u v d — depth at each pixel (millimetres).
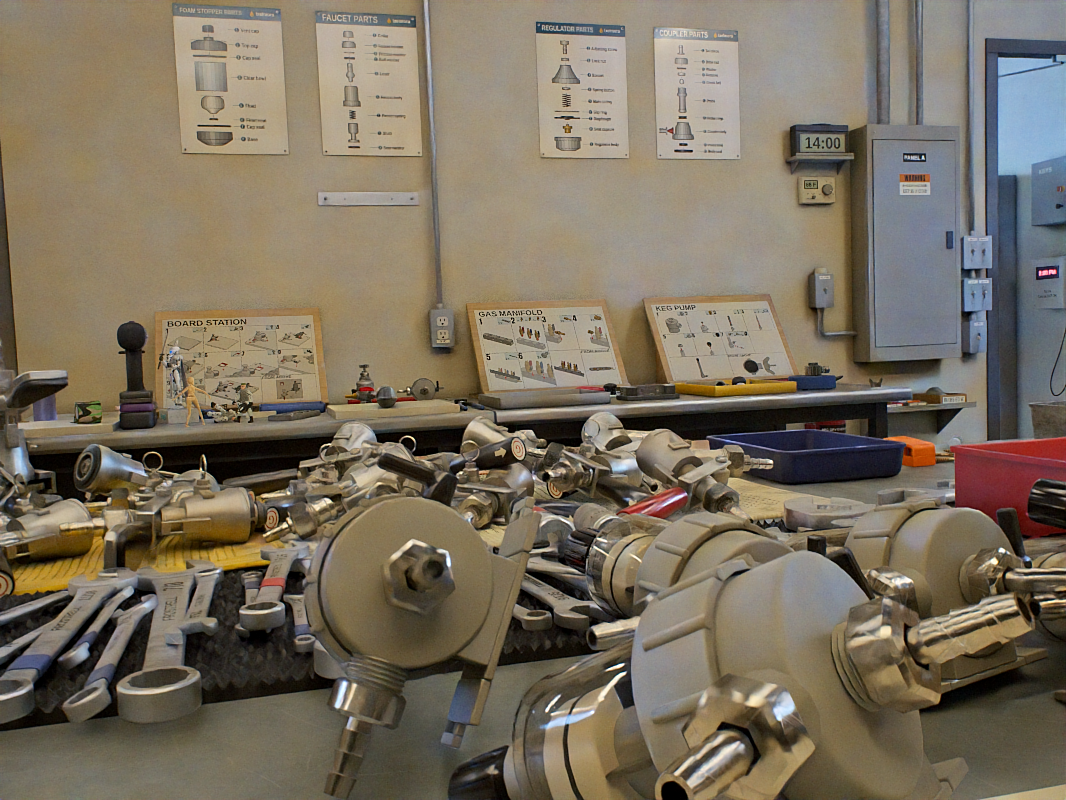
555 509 807
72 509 785
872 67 3550
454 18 3150
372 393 2855
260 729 423
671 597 264
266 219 3031
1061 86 4853
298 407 2715
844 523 706
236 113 2990
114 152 2910
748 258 3462
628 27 3303
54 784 378
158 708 418
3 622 567
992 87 3675
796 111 3481
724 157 3415
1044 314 5026
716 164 3412
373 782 367
